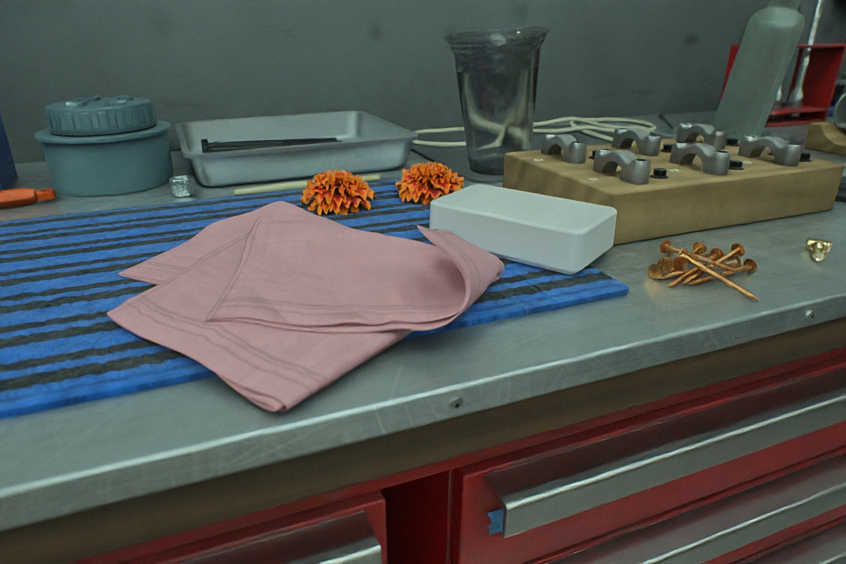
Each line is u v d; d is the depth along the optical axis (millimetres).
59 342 283
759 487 440
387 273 325
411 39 780
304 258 331
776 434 374
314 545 283
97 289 339
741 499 429
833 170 463
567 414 289
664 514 413
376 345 268
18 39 626
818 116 899
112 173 530
